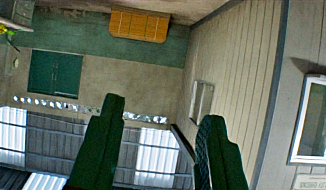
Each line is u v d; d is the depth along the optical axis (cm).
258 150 232.6
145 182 697.6
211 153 13.1
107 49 633.2
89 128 12.3
